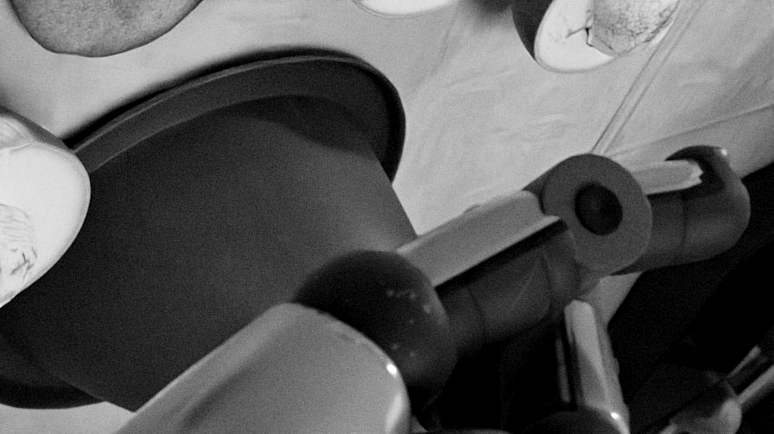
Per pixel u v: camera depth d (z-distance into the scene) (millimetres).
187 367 472
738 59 817
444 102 606
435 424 164
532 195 127
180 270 459
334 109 525
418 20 533
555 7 493
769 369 2623
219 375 105
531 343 132
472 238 121
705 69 793
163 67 449
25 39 395
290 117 496
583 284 131
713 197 134
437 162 654
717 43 771
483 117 646
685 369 1372
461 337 117
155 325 465
